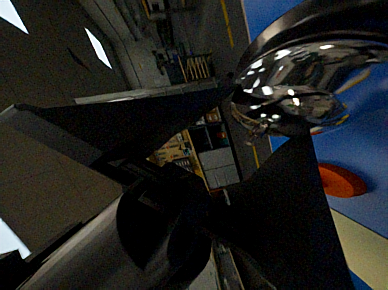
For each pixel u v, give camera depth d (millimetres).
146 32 4258
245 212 60
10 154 1107
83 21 3203
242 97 52
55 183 1363
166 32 4353
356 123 77
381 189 76
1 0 1468
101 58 3442
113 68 4040
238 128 1709
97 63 3152
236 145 2016
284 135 60
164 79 4952
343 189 88
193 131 2468
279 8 97
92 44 3227
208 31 1569
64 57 2149
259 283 2511
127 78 4759
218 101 54
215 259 3128
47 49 1859
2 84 1220
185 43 2976
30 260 63
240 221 57
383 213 79
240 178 2290
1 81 1221
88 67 2701
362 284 110
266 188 60
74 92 2080
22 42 1543
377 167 75
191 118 51
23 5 1730
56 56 1976
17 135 1197
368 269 99
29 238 1044
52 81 1756
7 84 1258
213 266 2979
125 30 4119
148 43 4644
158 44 4475
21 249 978
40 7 2006
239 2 914
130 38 4469
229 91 51
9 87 1265
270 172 65
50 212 1236
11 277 56
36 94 1491
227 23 1138
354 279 116
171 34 4606
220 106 2112
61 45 2164
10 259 57
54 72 1838
